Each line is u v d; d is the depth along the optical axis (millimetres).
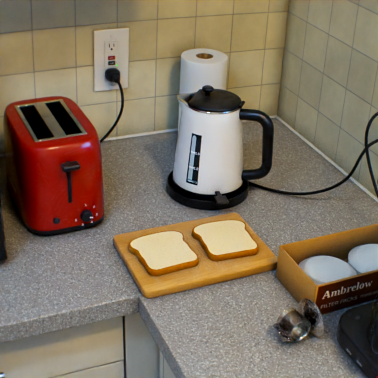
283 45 1849
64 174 1316
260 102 1907
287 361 1121
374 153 1574
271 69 1870
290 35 1811
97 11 1577
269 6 1771
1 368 1230
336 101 1675
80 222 1382
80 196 1354
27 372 1262
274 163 1711
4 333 1147
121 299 1225
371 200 1592
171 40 1698
